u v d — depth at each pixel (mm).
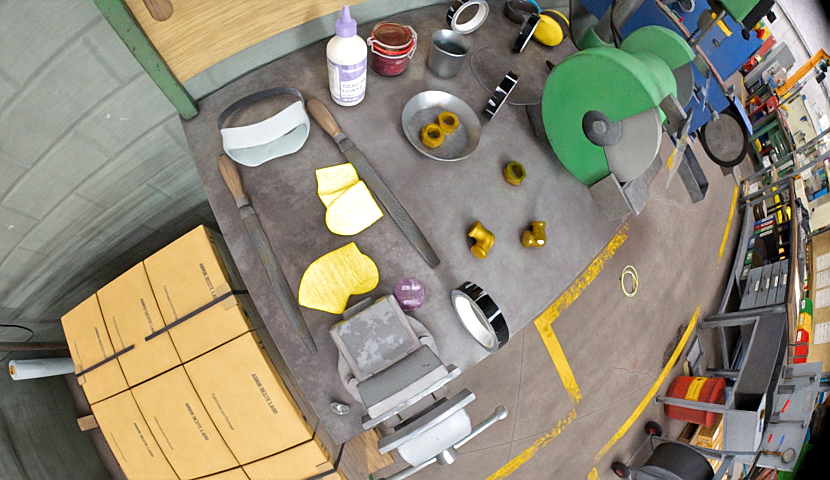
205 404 630
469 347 419
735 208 1237
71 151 463
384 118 534
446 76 552
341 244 474
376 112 538
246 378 649
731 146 431
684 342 1035
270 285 460
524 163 499
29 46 242
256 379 648
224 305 696
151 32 360
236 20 434
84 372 641
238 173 499
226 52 485
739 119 352
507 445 1048
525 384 1132
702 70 245
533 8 594
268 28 486
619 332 1143
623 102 264
